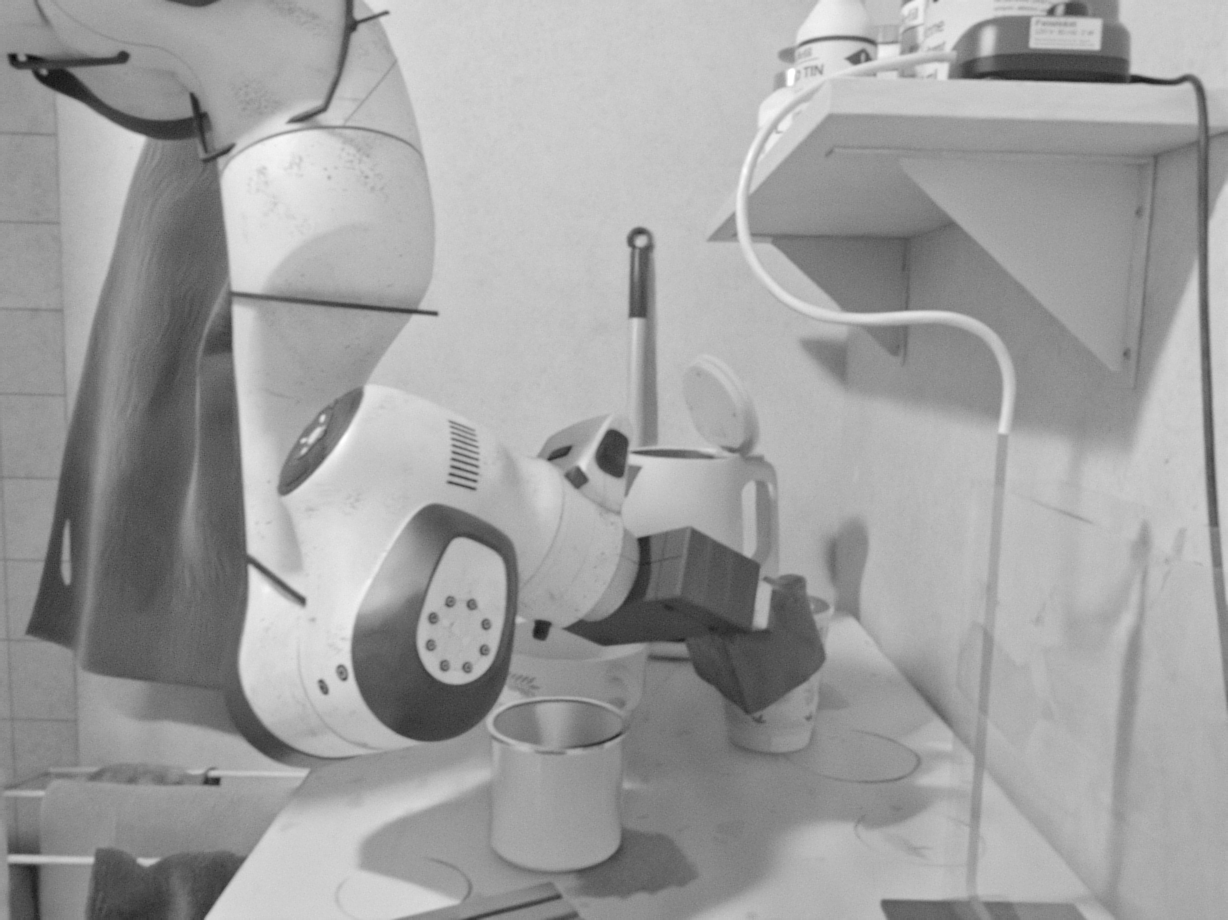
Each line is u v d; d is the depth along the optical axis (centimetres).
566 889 58.8
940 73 62.2
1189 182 54.2
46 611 134.5
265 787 138.8
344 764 74.8
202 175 125.3
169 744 138.0
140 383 125.3
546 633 58.7
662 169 129.5
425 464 51.3
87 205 129.6
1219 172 51.5
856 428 125.9
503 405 132.9
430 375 132.4
